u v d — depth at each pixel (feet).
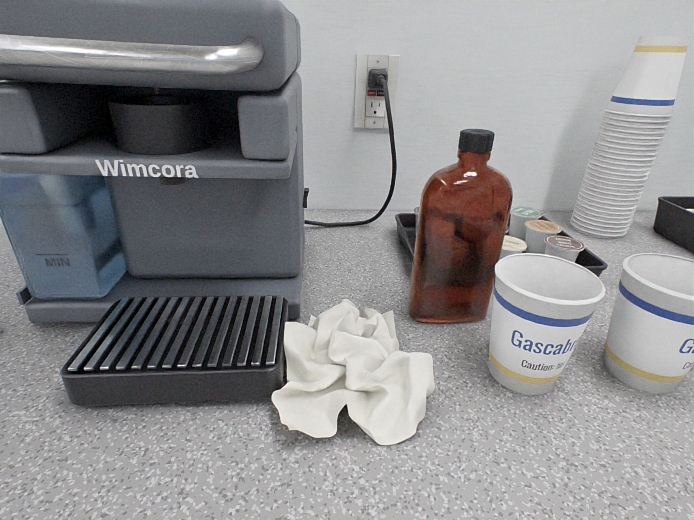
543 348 1.169
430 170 2.587
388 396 1.150
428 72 2.328
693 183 2.754
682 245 2.281
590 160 2.333
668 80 2.009
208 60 0.735
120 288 1.552
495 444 1.115
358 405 1.174
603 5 2.244
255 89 0.931
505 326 1.213
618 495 1.006
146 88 1.292
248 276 1.624
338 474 1.022
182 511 0.935
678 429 1.188
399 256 2.082
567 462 1.077
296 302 1.520
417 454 1.079
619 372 1.345
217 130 1.306
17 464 1.029
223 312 1.488
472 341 1.498
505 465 1.061
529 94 2.422
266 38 0.866
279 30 0.873
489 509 0.961
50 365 1.328
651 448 1.128
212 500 0.958
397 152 2.521
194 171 0.992
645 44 2.017
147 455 1.054
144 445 1.079
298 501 0.960
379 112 2.382
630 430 1.177
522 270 1.337
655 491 1.021
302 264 1.800
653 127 2.080
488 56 2.314
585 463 1.077
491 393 1.277
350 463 1.049
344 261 2.015
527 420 1.191
